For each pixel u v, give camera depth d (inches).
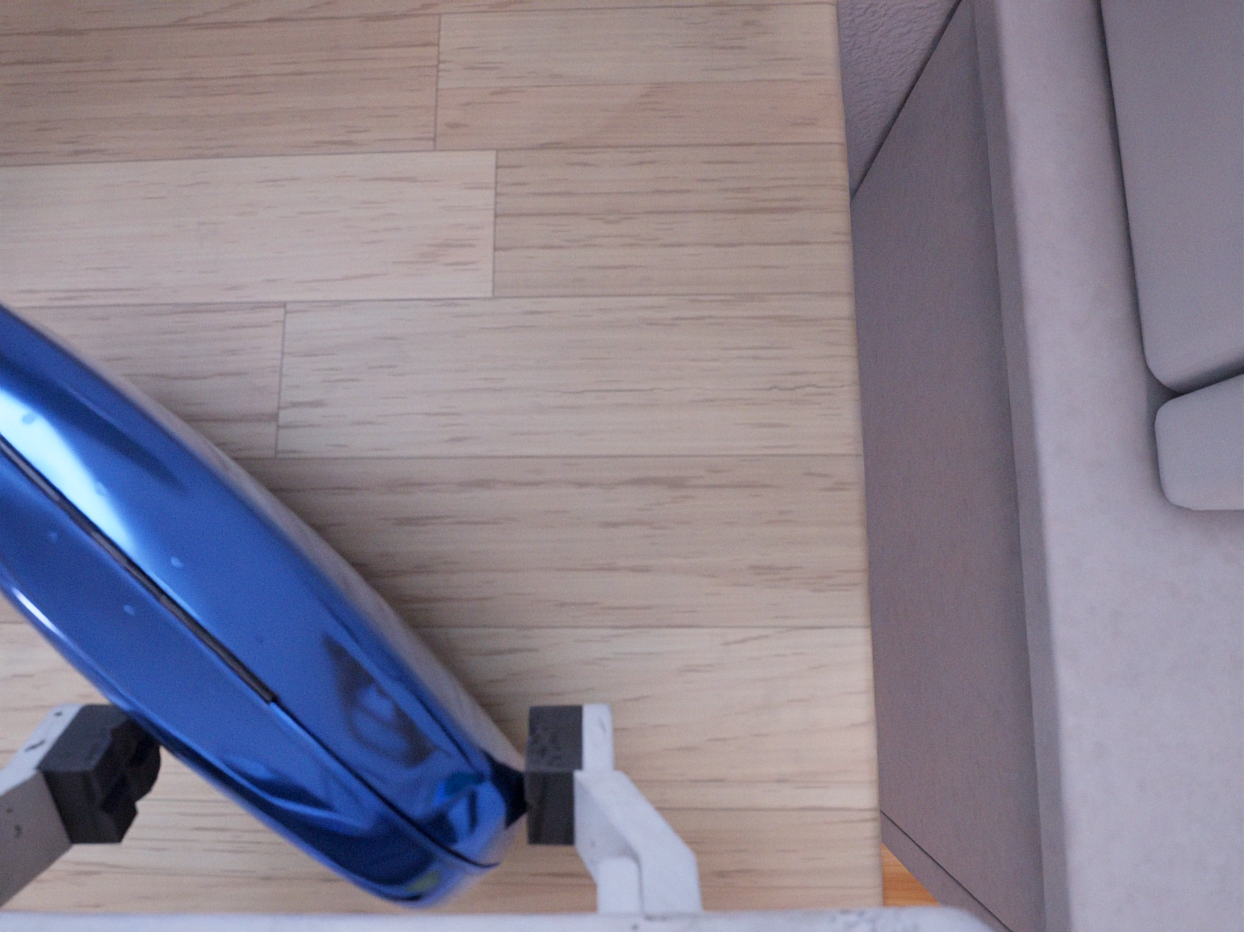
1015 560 11.68
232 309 8.16
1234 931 8.99
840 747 7.26
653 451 7.75
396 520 7.75
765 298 7.95
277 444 7.91
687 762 7.29
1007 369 10.86
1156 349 9.51
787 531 7.58
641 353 7.91
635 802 4.91
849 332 7.87
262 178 8.37
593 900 7.14
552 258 8.10
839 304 7.91
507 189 8.24
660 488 7.70
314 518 7.78
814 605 7.47
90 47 8.71
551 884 7.17
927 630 15.31
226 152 8.44
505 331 8.00
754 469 7.69
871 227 18.81
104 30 8.74
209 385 8.04
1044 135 10.60
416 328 8.04
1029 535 10.26
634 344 7.93
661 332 7.94
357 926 3.85
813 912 3.97
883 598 18.11
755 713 7.34
